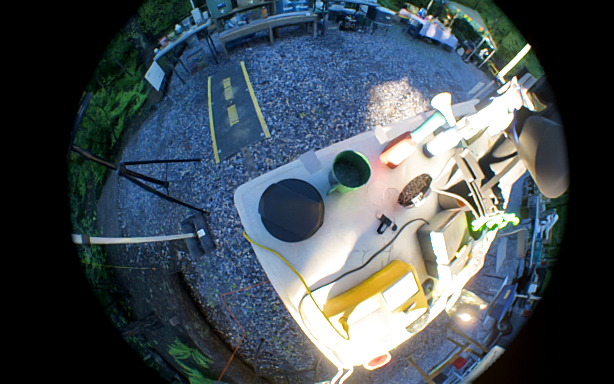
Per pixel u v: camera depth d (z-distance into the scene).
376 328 0.223
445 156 0.426
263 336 0.787
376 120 1.315
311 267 0.324
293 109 1.269
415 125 0.442
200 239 0.889
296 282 0.312
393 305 0.240
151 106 1.230
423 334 0.806
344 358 0.247
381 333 0.219
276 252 0.320
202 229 0.898
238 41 1.604
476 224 0.260
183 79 1.359
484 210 0.095
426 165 0.408
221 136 1.160
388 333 0.218
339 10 1.553
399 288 0.251
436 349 0.690
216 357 0.443
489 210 0.088
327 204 0.361
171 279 0.666
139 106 1.171
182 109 1.229
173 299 0.570
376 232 0.352
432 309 0.296
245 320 0.818
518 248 0.451
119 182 0.909
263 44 1.569
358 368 0.697
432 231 0.291
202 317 0.703
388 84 1.466
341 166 0.380
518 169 0.055
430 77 1.680
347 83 1.411
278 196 0.289
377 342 0.210
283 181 0.325
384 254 0.340
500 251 0.629
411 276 0.258
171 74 1.426
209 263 0.918
